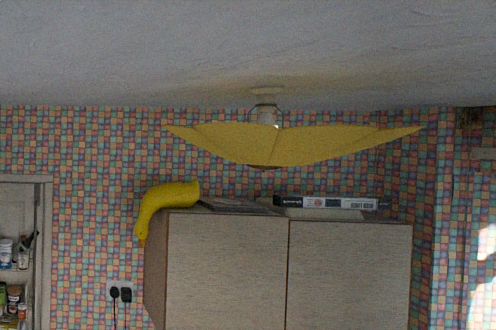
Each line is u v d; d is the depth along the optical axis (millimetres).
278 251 1267
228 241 1277
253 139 717
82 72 718
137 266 1617
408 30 395
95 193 1621
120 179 1612
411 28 388
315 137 651
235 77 740
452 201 1289
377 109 1480
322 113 1550
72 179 1626
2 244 1512
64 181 1628
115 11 354
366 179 1545
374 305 1250
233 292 1280
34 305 1585
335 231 1253
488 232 1278
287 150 720
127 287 1604
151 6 338
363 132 621
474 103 1160
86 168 1621
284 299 1269
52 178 1617
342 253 1253
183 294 1292
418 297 1351
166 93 1057
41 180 1620
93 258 1628
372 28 391
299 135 660
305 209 1303
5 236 1656
